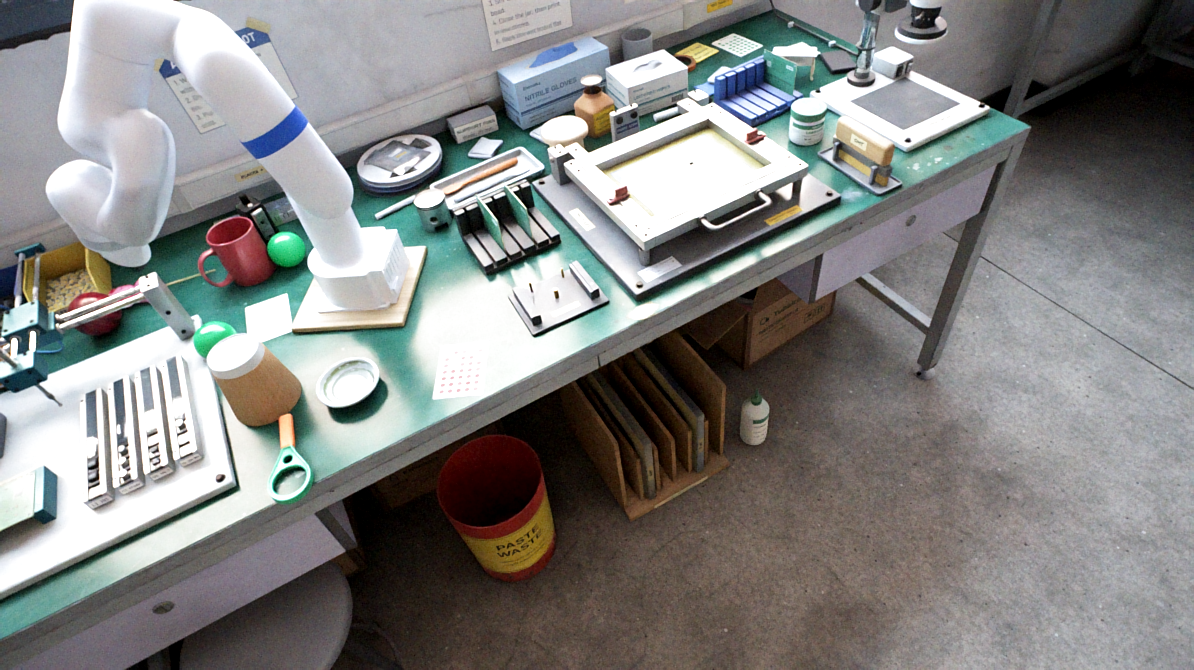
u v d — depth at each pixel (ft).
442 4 4.584
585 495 5.729
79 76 2.559
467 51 4.867
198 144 4.347
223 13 3.993
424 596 5.269
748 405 5.620
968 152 4.257
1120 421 5.688
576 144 4.317
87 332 3.794
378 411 3.318
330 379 3.433
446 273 3.970
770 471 5.705
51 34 3.668
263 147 2.754
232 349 3.196
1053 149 8.301
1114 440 5.575
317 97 4.540
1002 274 6.968
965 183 4.444
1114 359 6.117
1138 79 9.116
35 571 2.856
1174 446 5.487
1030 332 6.422
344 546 3.474
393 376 3.464
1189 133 8.236
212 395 3.437
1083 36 8.189
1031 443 5.632
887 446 5.751
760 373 6.418
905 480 5.522
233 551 3.071
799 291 4.386
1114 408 5.777
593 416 5.056
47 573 2.868
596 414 5.059
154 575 2.914
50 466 3.231
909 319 6.027
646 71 4.880
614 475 5.298
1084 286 6.744
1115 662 4.488
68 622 2.839
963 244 5.117
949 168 4.186
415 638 5.055
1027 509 5.252
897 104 4.607
